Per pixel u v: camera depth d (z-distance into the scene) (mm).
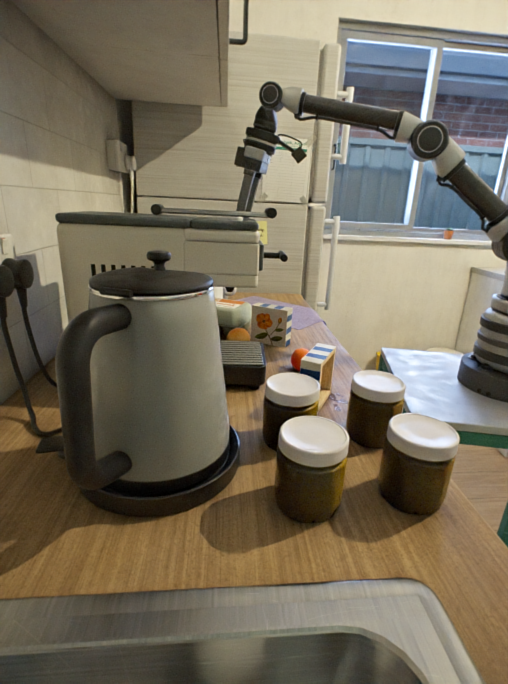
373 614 295
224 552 344
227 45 704
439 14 1885
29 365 646
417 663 264
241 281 577
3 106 561
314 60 1163
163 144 1201
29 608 285
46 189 699
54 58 726
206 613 290
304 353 710
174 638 273
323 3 1827
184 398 368
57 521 368
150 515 376
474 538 372
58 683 272
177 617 286
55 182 736
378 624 288
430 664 264
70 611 286
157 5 572
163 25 636
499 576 334
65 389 285
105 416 368
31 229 647
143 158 1209
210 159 1228
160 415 362
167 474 379
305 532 369
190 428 379
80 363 284
